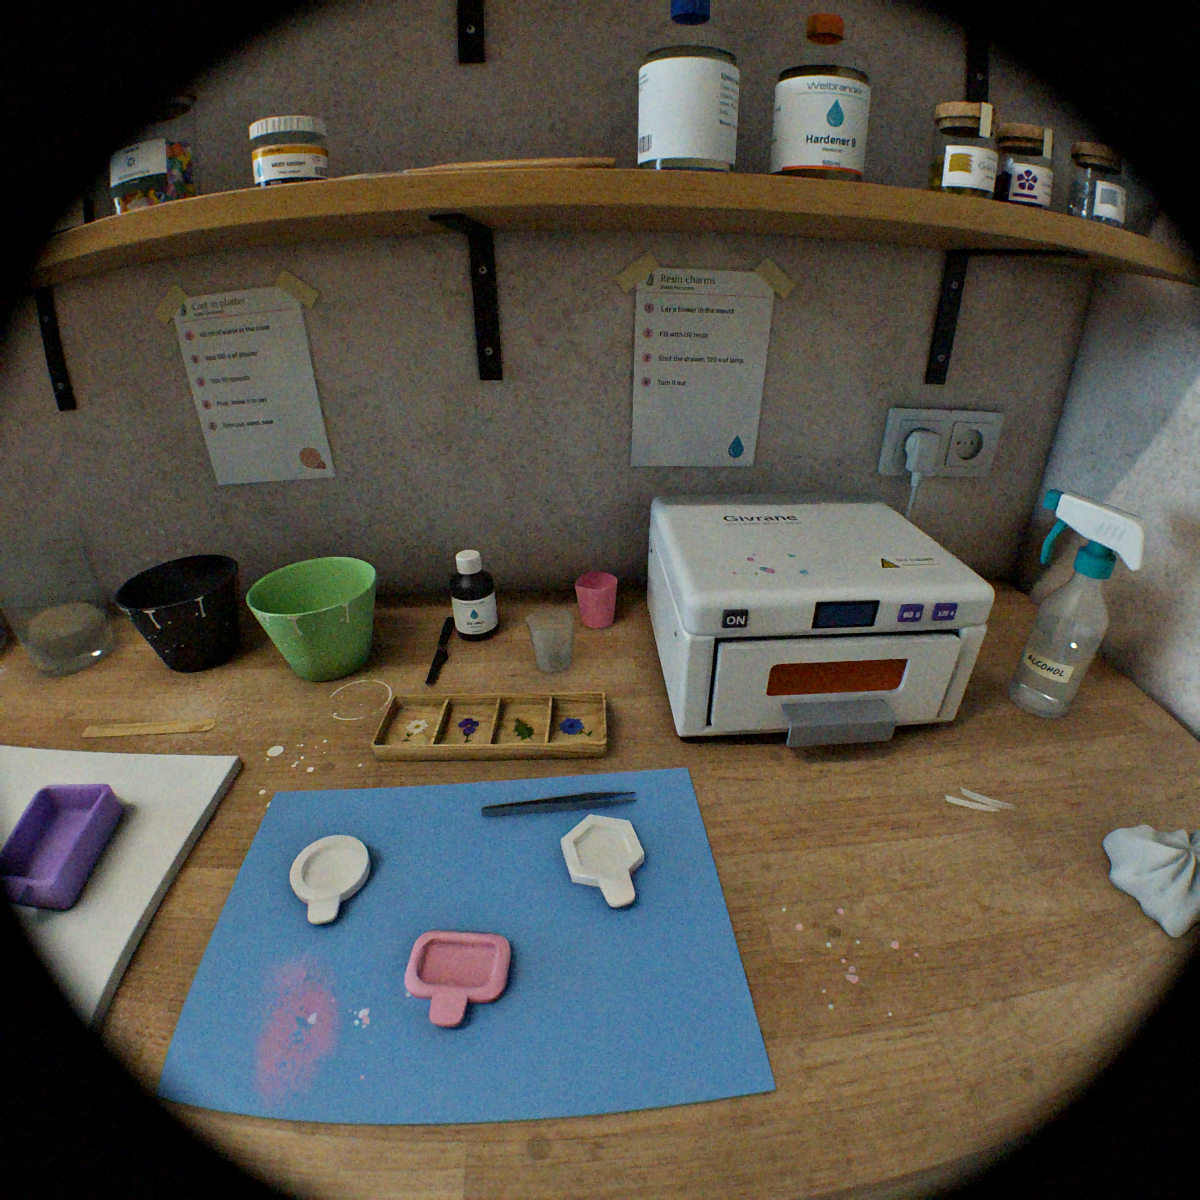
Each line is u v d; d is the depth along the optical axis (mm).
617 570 761
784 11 477
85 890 350
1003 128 434
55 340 559
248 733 518
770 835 430
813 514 588
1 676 576
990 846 414
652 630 678
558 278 591
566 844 409
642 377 644
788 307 619
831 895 385
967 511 752
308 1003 314
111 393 603
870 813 446
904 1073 284
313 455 659
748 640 465
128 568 709
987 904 372
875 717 470
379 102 497
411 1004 318
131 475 651
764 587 450
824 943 355
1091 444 649
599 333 620
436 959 340
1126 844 383
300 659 564
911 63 501
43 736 498
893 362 653
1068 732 520
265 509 688
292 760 491
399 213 378
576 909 376
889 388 668
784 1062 294
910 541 531
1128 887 365
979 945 347
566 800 452
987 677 598
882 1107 270
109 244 355
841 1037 304
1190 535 522
